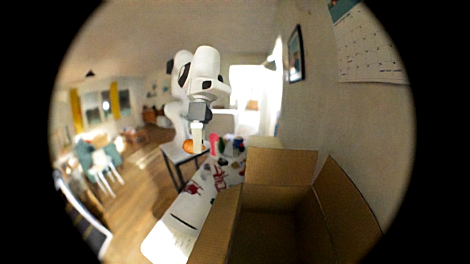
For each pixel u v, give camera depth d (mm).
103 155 767
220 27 1325
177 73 570
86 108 1347
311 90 440
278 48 1303
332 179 185
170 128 3796
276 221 317
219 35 1625
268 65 794
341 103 226
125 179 1161
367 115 121
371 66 72
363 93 125
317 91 381
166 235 231
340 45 151
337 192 151
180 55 401
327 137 310
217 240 159
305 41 388
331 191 173
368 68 83
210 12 884
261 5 712
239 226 313
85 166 549
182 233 258
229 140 1051
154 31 997
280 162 297
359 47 84
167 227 265
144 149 2179
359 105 147
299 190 290
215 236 174
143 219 689
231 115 1760
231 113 1748
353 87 159
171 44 1672
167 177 1444
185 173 1588
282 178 296
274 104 2127
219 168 611
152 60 2259
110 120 2450
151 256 129
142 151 2080
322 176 232
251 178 316
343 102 215
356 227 52
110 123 2410
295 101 699
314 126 422
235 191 298
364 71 100
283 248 201
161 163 1764
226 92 243
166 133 3286
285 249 195
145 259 278
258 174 311
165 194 1128
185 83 303
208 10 833
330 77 265
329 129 300
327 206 164
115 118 2553
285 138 939
